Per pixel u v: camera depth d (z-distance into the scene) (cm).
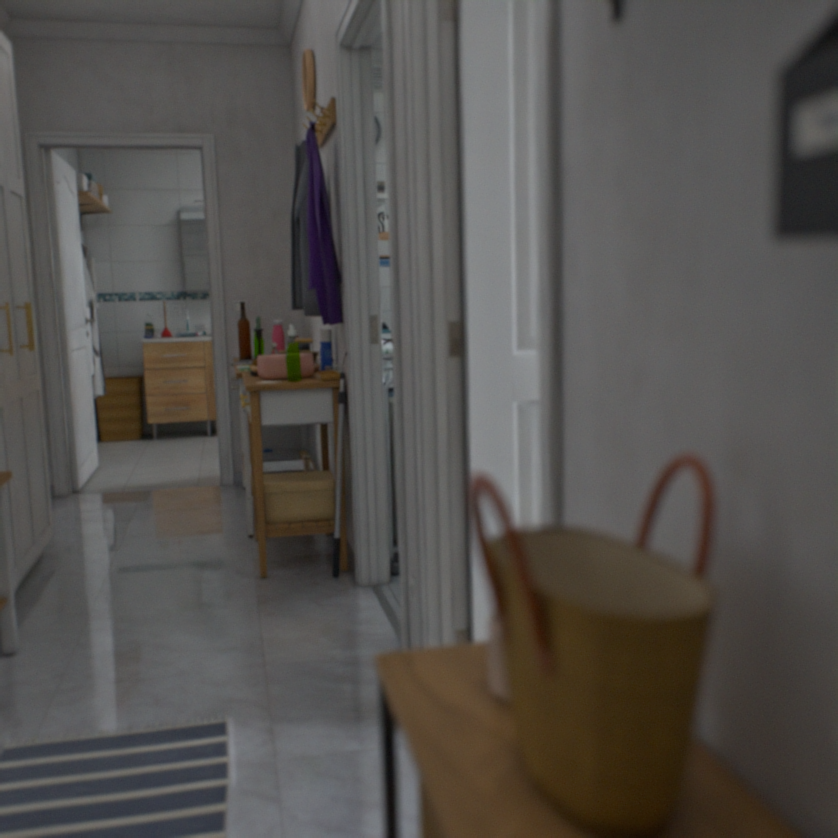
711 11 88.3
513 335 227.5
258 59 542.4
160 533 456.0
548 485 135.9
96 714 256.2
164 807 207.1
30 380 393.7
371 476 356.3
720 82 87.3
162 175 784.2
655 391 103.9
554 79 127.1
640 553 89.3
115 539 446.9
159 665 289.4
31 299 405.1
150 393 759.8
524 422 231.4
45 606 349.9
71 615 338.8
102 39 523.2
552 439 134.2
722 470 90.7
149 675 281.9
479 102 218.4
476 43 216.5
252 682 274.3
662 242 100.3
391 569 375.3
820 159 63.4
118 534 456.5
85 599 356.8
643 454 107.8
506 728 99.6
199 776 219.9
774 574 82.9
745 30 82.9
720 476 91.1
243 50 540.0
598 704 74.3
